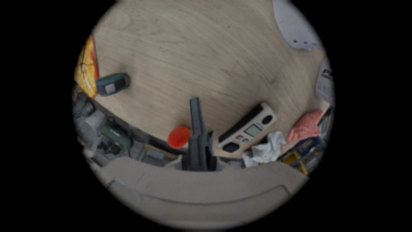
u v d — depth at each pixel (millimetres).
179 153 2122
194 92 184
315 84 153
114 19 84
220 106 202
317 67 124
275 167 58
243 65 152
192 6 98
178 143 181
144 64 151
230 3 92
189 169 93
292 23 68
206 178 60
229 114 214
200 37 129
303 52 115
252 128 199
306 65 131
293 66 140
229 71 160
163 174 58
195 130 149
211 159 106
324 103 193
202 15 108
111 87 117
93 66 122
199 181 55
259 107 186
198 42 134
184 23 115
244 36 124
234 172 66
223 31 122
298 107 204
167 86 177
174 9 99
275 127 249
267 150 234
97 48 109
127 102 201
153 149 1675
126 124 1620
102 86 104
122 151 1462
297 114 221
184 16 108
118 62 142
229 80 169
